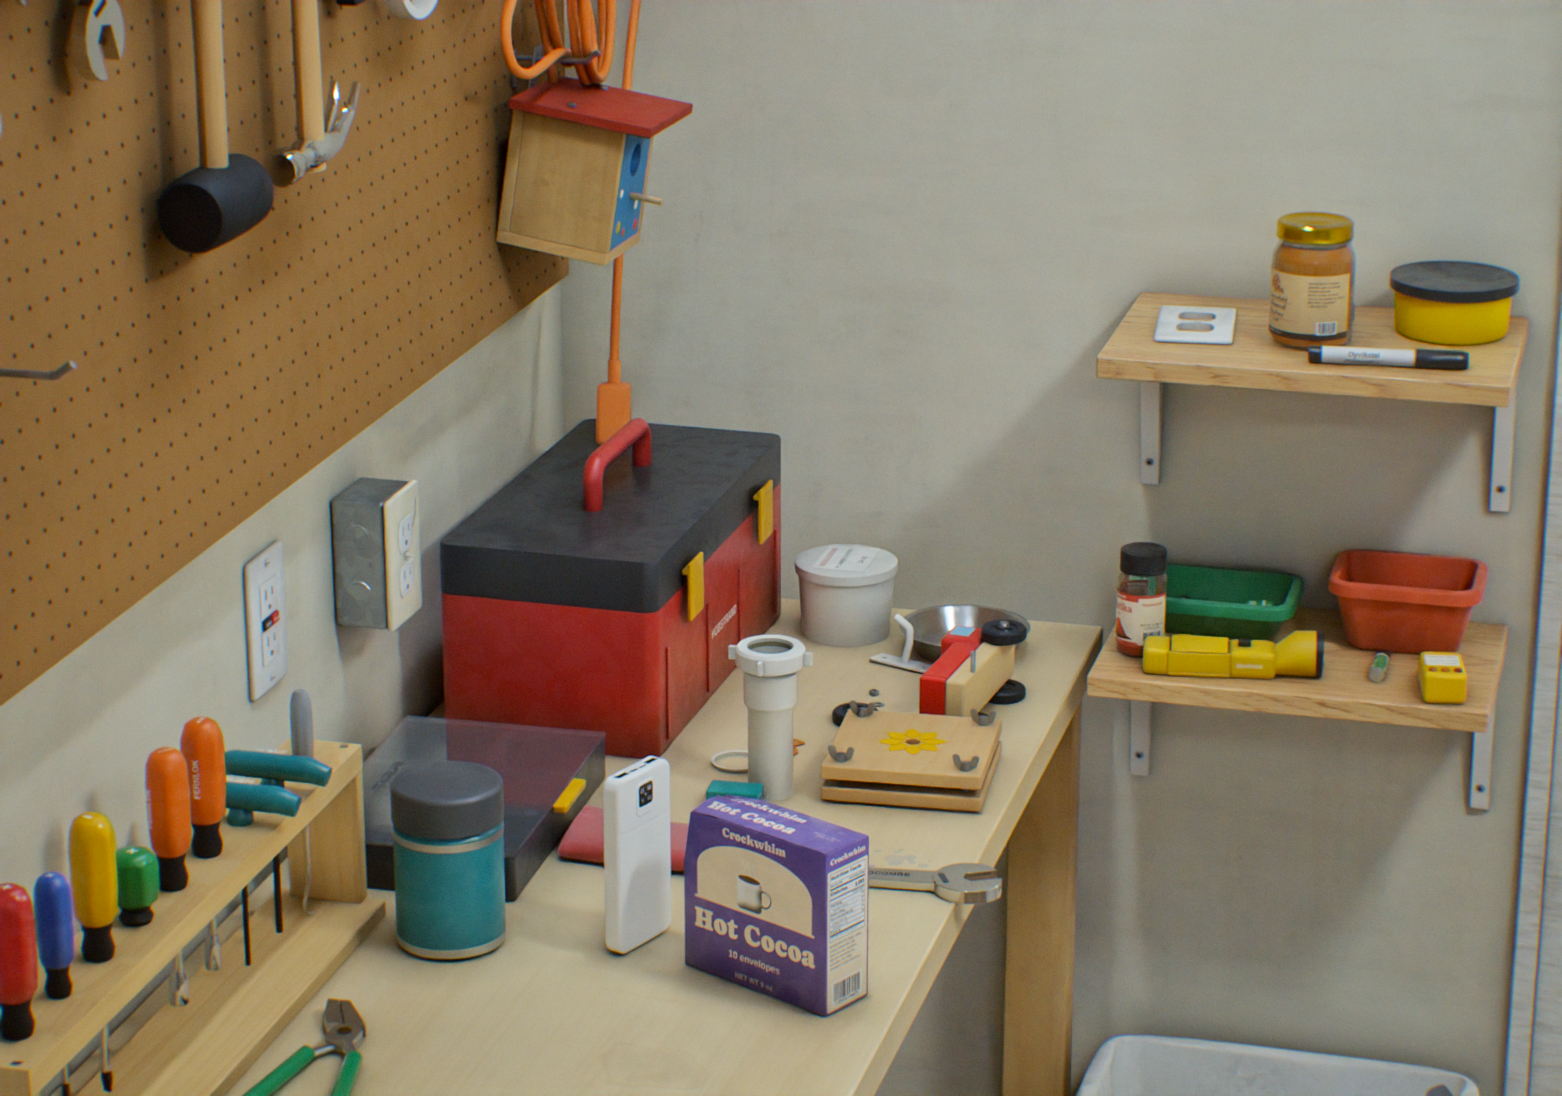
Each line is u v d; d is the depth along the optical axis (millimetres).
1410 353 3120
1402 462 3368
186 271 2577
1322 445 3382
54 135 2356
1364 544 3402
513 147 3195
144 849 2444
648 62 3437
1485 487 3354
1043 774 3463
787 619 3460
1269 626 3327
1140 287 3380
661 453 3360
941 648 3253
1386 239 3306
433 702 3273
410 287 3023
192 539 2627
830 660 3352
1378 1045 3559
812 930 2624
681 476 3292
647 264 3502
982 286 3420
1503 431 3311
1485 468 3349
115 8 2370
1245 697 3225
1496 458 3326
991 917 3625
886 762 3020
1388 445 3366
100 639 2573
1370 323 3269
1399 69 3254
